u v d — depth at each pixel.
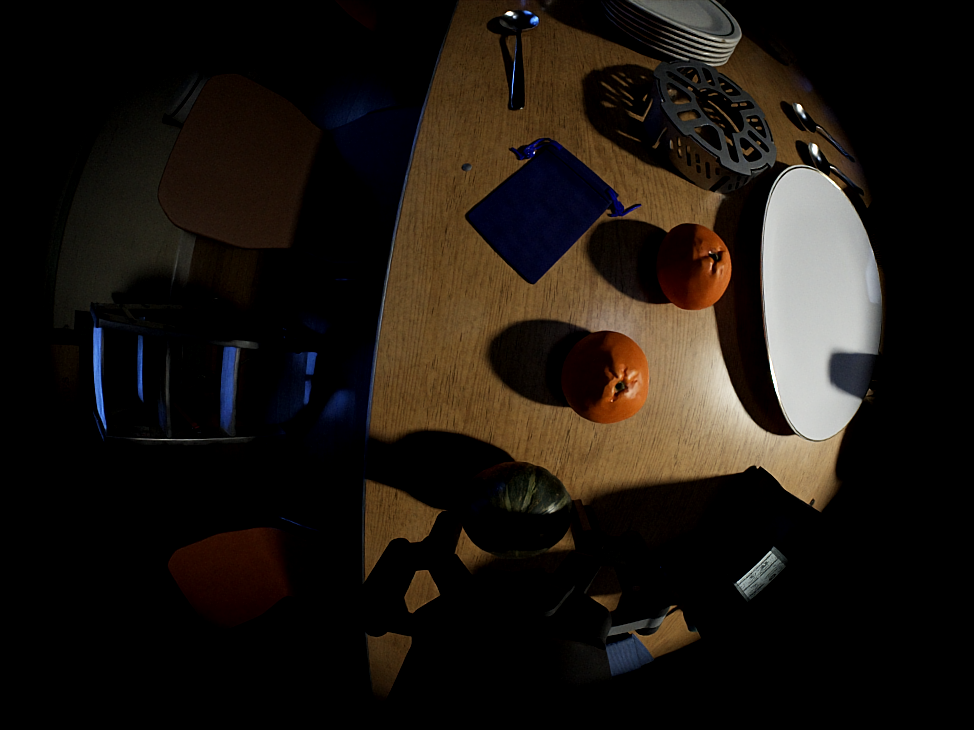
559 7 0.228
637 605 0.058
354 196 0.583
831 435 0.092
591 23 0.217
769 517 0.086
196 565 0.324
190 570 0.299
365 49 1.248
